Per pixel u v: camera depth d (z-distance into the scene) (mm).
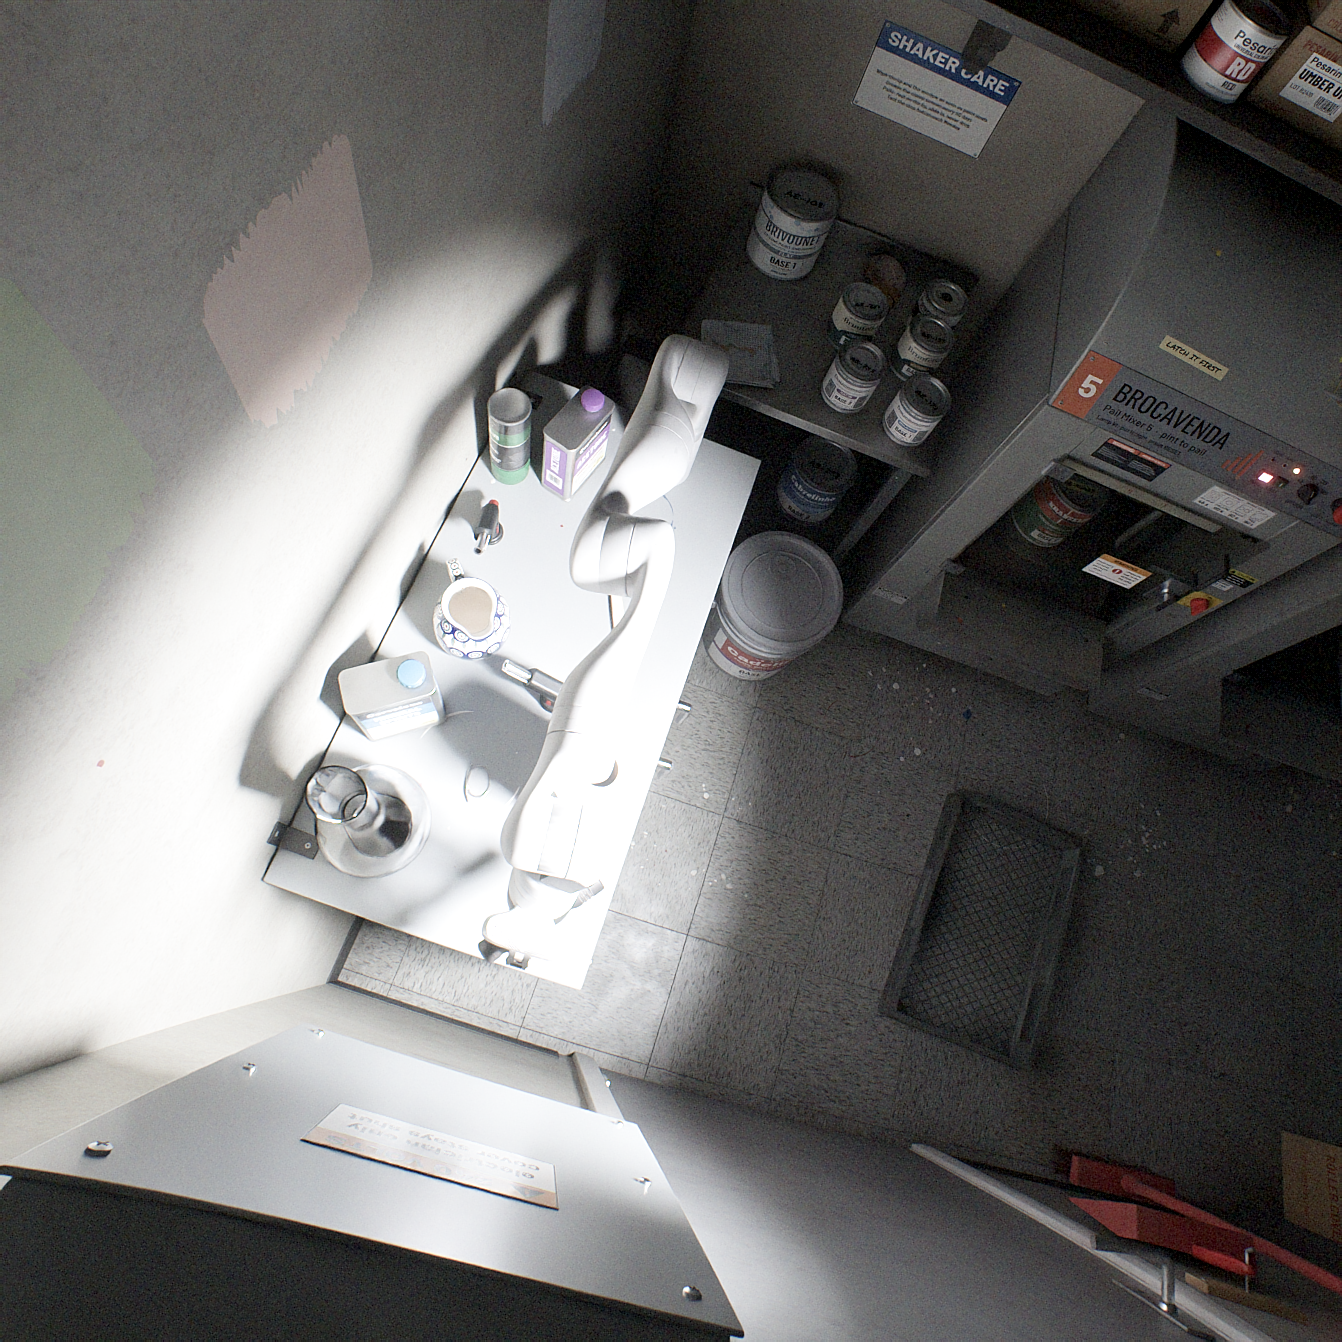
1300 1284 1543
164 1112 409
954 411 2079
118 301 471
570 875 746
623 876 2016
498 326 1266
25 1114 613
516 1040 1757
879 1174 1442
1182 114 1203
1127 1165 1873
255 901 1076
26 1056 674
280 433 727
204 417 601
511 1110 654
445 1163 462
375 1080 604
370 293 800
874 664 2461
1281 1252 1398
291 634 909
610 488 983
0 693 491
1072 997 2179
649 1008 1897
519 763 1231
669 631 1390
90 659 565
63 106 390
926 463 1844
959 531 1892
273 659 882
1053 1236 1296
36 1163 329
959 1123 1961
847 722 2359
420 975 1793
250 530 734
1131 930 2311
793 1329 638
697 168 2019
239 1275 329
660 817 2105
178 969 901
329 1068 593
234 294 581
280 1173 379
